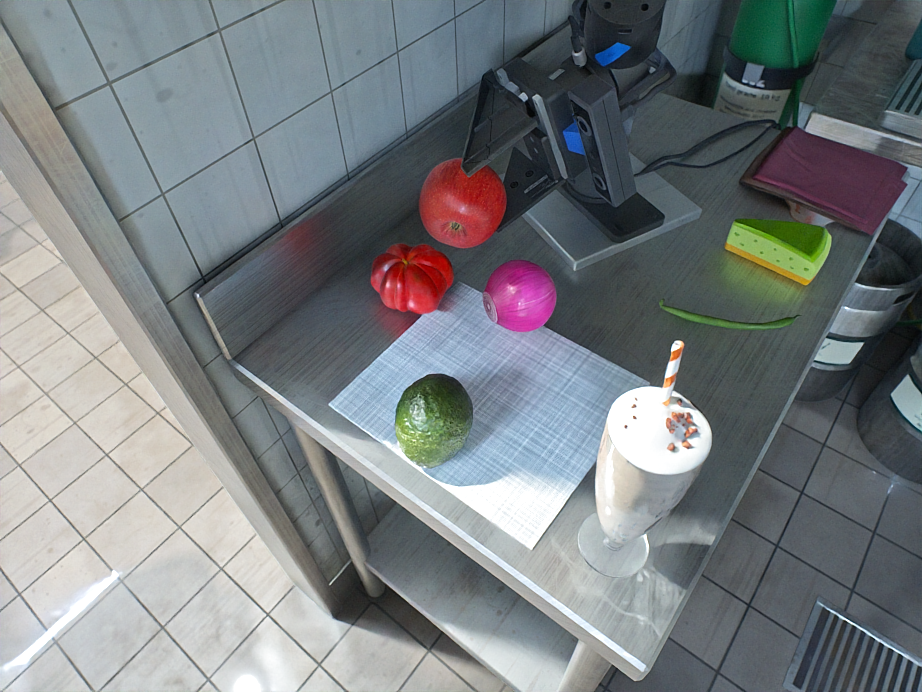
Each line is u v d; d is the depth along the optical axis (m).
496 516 0.535
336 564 1.164
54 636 1.248
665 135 0.894
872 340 1.342
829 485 1.378
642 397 0.386
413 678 1.170
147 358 0.648
